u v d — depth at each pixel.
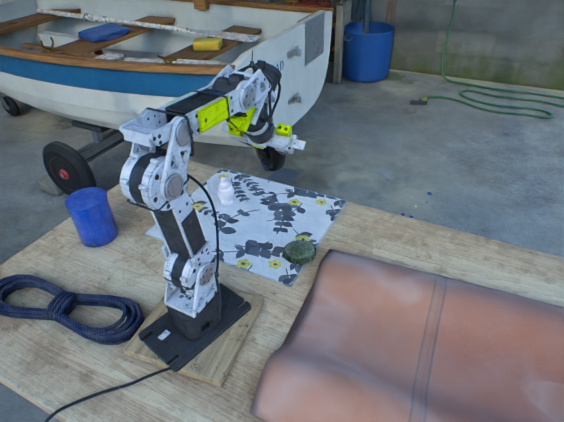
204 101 0.718
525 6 3.624
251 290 1.007
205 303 0.848
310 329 0.901
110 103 2.116
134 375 0.838
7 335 0.925
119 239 1.173
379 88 4.018
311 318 0.926
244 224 1.207
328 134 3.296
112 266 1.088
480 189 2.636
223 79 0.788
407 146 3.102
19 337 0.920
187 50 2.560
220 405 0.783
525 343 0.832
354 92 3.959
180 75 1.864
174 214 0.704
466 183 2.693
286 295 0.991
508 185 2.661
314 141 3.211
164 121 0.701
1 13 3.219
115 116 2.195
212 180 1.399
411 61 4.297
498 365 0.815
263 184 1.370
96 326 0.937
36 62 2.141
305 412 0.734
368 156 3.005
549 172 2.764
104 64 1.936
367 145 3.134
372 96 3.869
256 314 0.936
